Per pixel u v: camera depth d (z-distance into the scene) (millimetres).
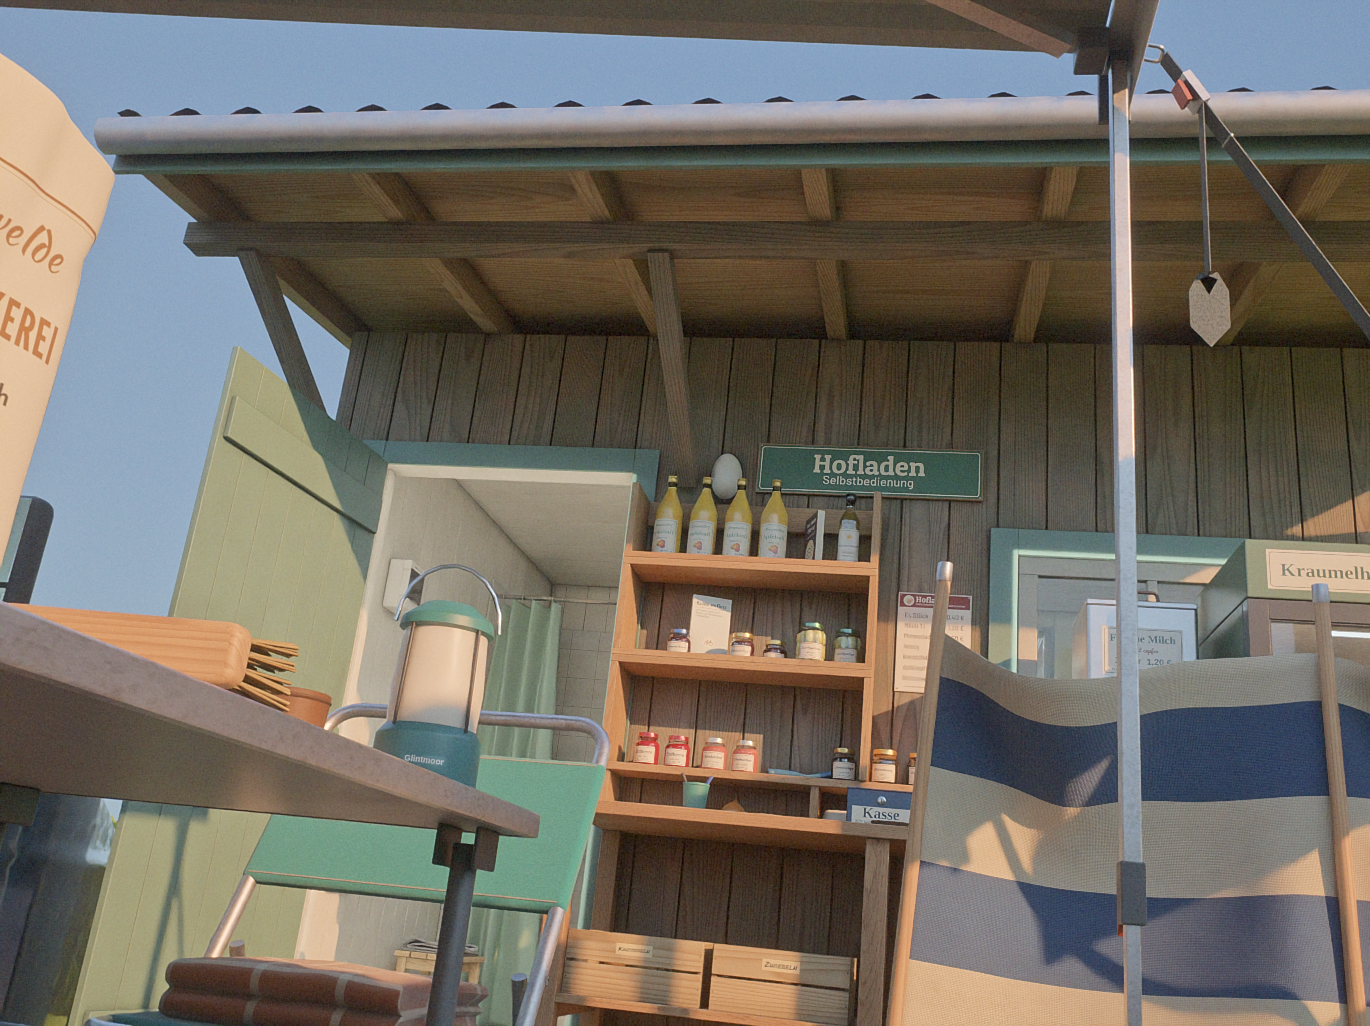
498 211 3637
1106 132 2819
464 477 4273
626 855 3656
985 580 3764
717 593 3884
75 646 519
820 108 2915
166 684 584
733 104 2967
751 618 3839
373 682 4484
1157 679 1855
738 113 2948
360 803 1007
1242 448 3775
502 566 5838
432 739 1124
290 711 1181
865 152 2974
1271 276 3406
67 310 595
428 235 3498
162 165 3308
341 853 1706
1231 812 1839
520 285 4161
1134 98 2794
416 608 1182
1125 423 1601
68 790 1240
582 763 1755
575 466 4094
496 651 5631
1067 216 3378
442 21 2062
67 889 3424
